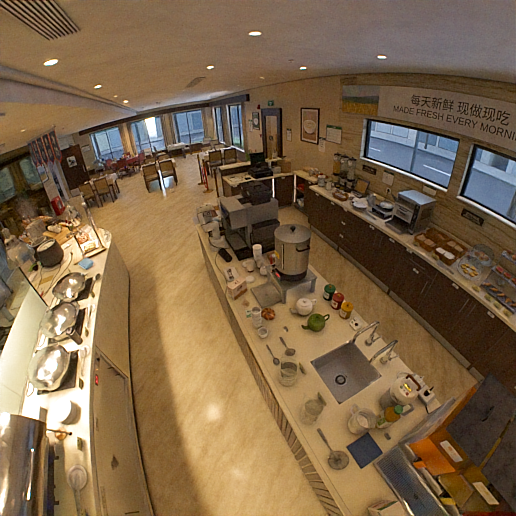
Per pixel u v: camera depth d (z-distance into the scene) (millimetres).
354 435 966
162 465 1416
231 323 2336
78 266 2451
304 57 1980
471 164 1896
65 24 499
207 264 2991
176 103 9431
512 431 406
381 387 1169
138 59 1364
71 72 1106
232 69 2598
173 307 2983
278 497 1222
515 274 1626
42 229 3035
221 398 1981
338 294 1667
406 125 2522
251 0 698
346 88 3067
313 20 941
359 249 3207
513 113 1192
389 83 2382
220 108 9751
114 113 4688
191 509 1126
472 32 604
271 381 1288
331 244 3945
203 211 2290
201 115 10808
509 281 1476
